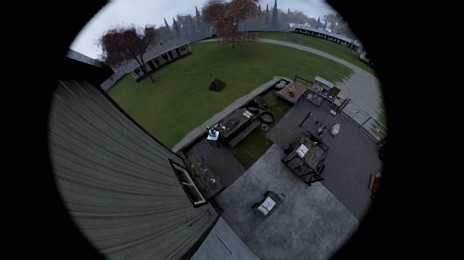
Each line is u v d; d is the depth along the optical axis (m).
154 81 12.451
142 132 1.839
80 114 0.501
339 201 2.041
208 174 3.134
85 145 0.473
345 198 1.985
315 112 4.626
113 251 0.203
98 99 0.870
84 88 0.634
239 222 2.727
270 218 2.587
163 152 2.299
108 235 0.257
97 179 0.446
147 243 0.429
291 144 3.474
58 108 0.279
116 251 0.218
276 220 2.494
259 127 4.793
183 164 3.275
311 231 1.876
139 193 0.770
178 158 3.217
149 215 0.682
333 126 3.856
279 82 6.615
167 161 2.134
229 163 4.069
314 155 3.044
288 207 2.637
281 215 2.547
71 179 0.248
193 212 1.424
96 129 0.674
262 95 6.144
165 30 25.898
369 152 2.351
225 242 1.584
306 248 1.574
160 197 1.045
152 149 1.827
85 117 0.556
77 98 0.503
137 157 1.177
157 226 0.646
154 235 0.529
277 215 2.585
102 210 0.339
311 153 3.121
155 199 0.930
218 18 8.465
